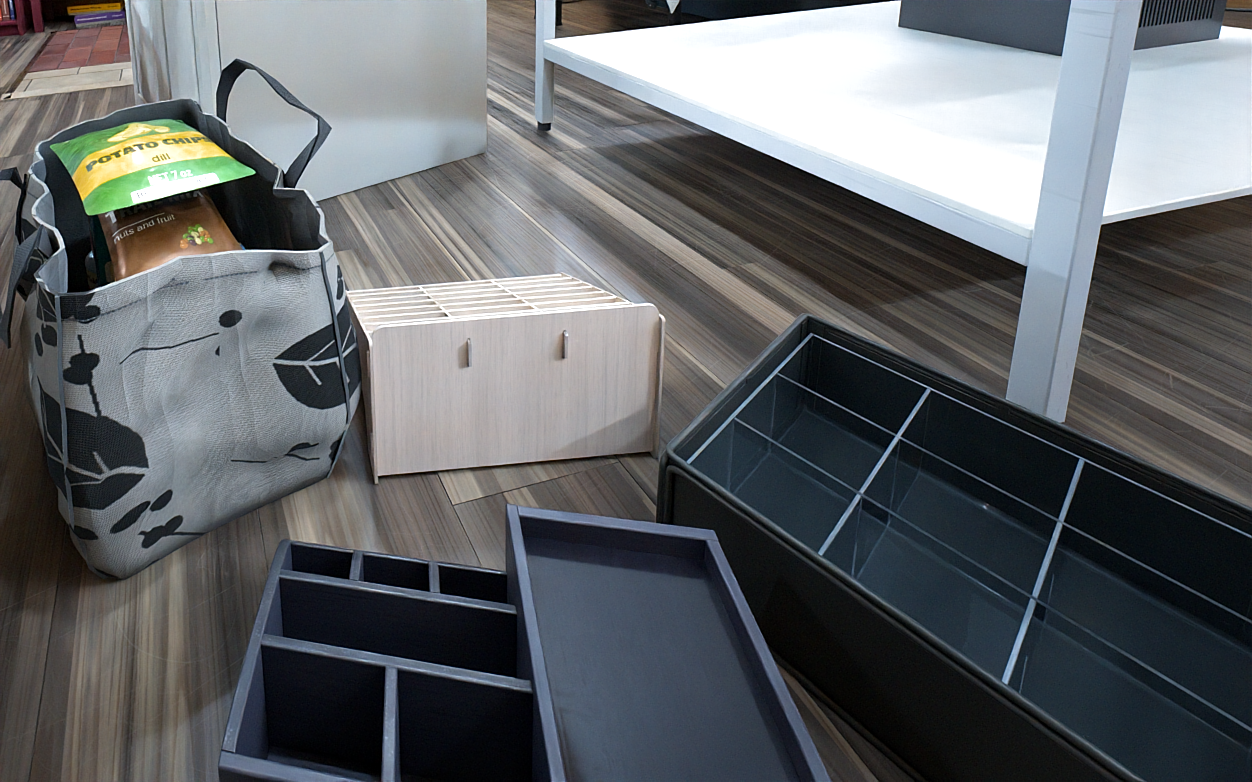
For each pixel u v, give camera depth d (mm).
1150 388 706
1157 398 693
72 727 475
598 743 379
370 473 663
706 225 1073
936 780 414
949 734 404
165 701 487
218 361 568
